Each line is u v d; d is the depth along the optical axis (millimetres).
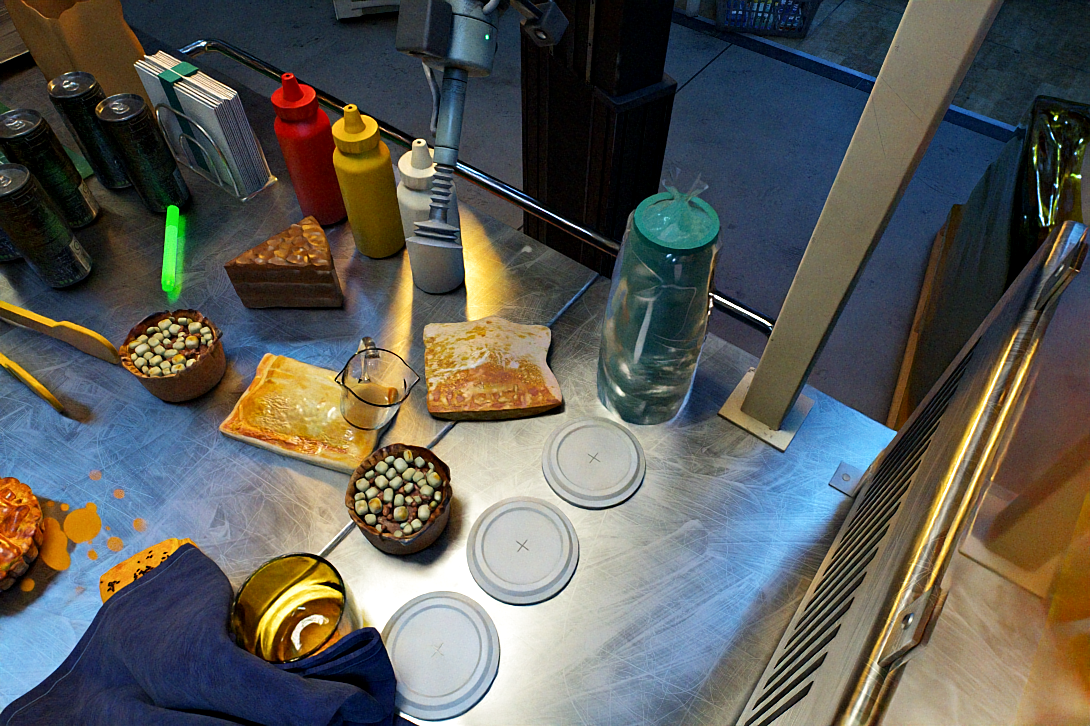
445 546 602
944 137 2507
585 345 736
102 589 554
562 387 703
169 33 2869
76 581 579
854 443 668
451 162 530
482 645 542
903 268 2109
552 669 543
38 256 733
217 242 822
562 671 542
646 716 524
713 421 681
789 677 396
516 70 2735
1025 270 433
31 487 630
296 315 756
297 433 651
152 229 834
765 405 655
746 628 563
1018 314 373
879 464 591
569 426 662
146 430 667
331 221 836
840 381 1854
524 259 811
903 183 442
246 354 723
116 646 501
